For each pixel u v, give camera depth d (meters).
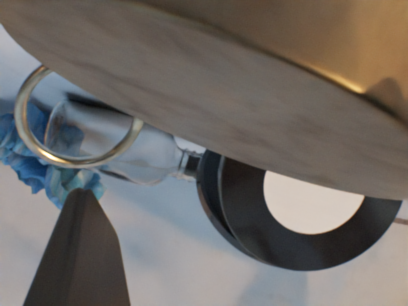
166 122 0.145
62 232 0.071
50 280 0.066
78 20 0.088
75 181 0.399
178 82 0.101
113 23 0.082
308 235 0.242
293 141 0.111
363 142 0.092
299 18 0.071
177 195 0.476
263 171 0.232
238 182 0.232
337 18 0.072
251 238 0.239
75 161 0.193
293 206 0.238
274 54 0.071
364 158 0.102
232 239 0.253
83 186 0.408
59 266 0.067
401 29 0.076
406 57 0.076
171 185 0.480
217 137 0.138
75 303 0.065
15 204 0.514
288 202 0.237
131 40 0.087
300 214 0.239
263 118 0.103
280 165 0.142
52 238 0.070
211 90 0.098
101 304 0.072
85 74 0.126
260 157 0.142
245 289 0.437
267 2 0.071
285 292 0.429
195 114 0.122
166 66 0.094
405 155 0.090
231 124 0.118
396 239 0.420
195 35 0.074
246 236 0.239
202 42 0.076
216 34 0.071
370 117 0.079
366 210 0.242
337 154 0.107
